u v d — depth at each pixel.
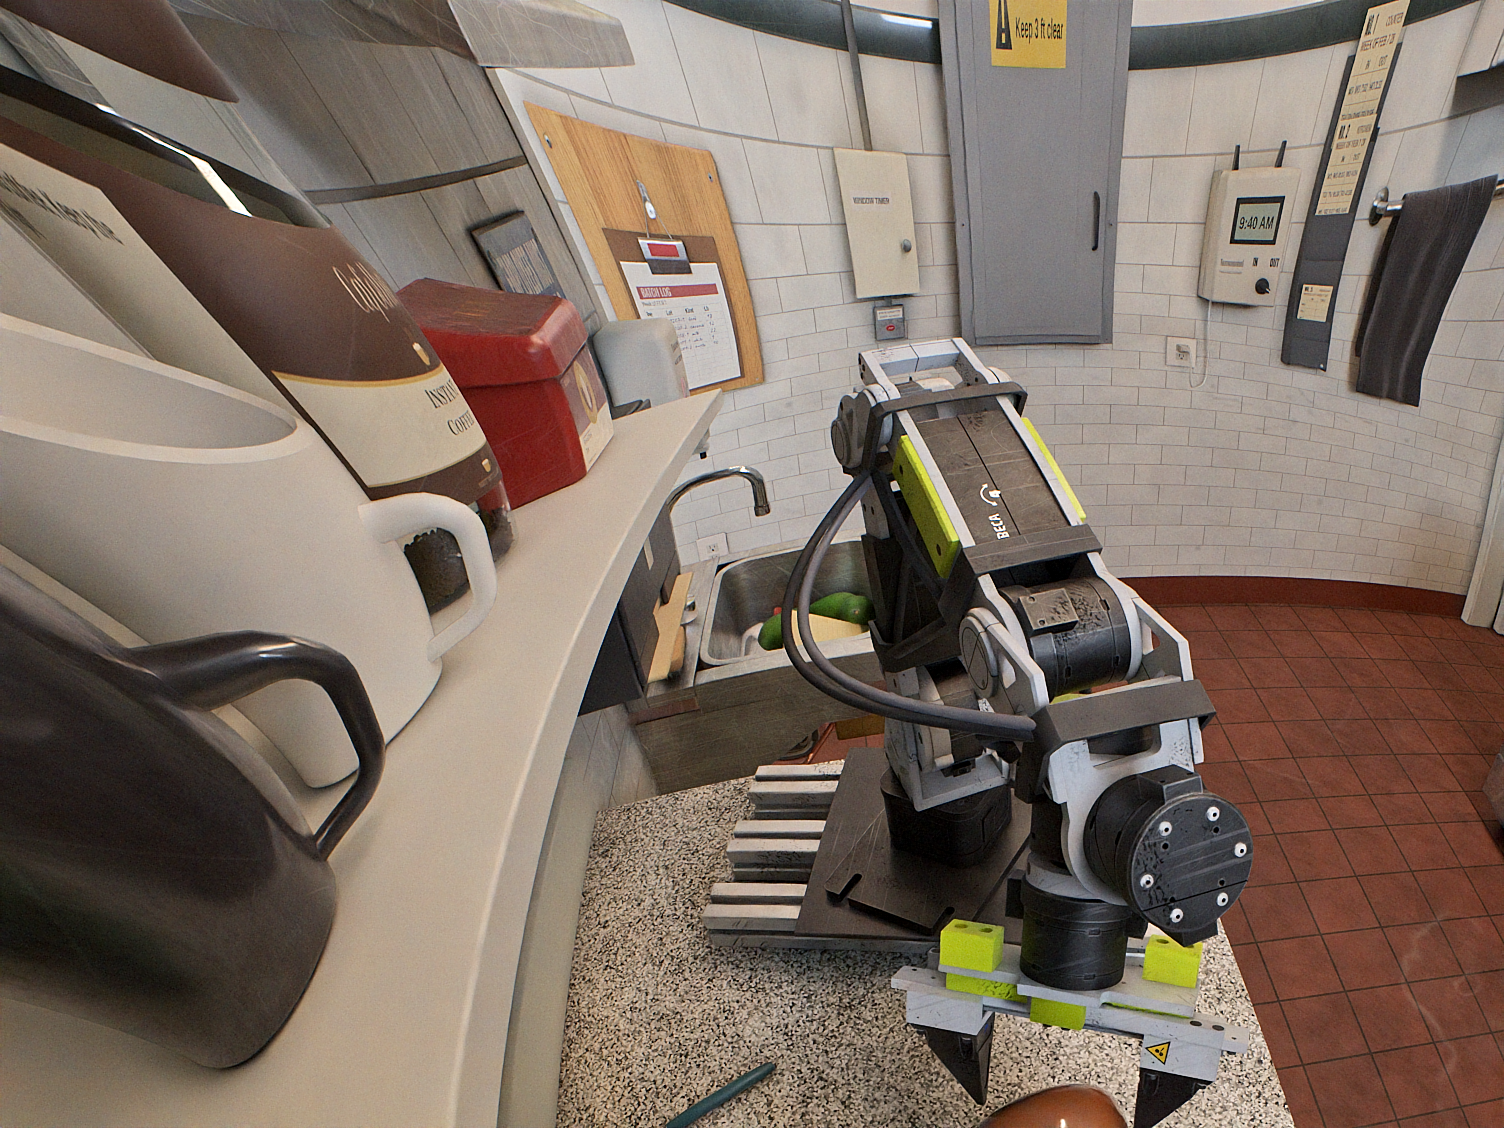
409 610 0.212
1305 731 2.246
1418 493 2.147
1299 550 2.391
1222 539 2.340
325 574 0.177
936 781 0.673
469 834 0.209
